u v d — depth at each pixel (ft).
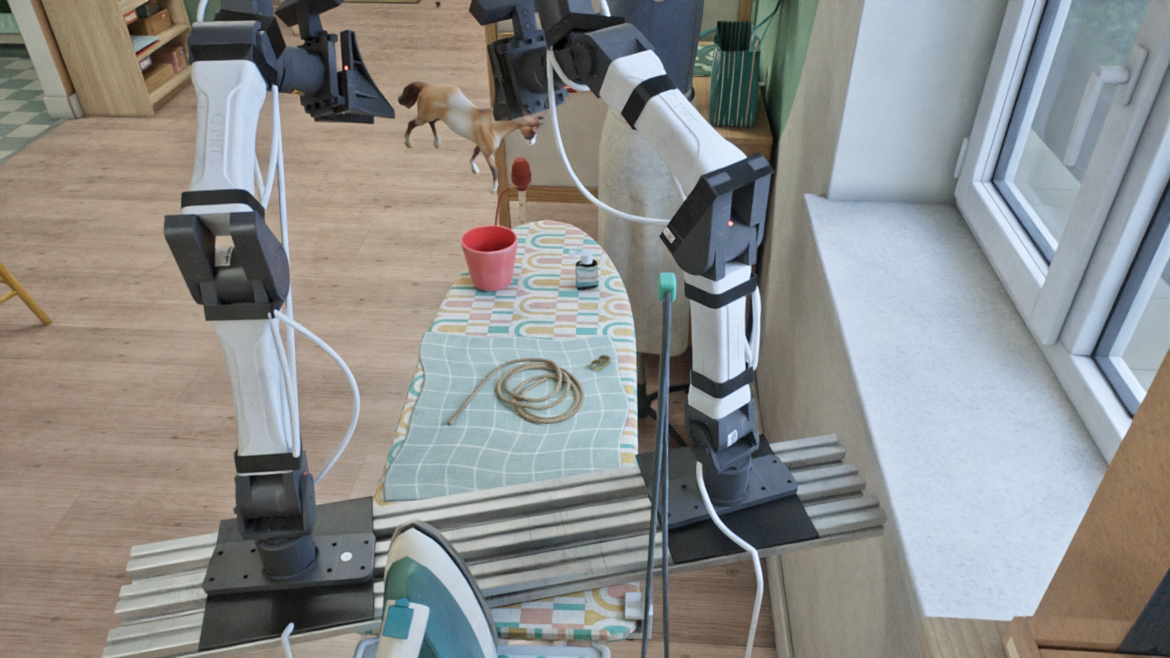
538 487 3.849
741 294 3.245
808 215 5.520
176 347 9.766
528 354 4.853
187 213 2.792
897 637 3.820
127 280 10.905
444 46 18.399
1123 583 2.090
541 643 6.681
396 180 13.204
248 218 2.788
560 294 5.356
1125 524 2.091
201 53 2.966
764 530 3.623
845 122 5.346
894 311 4.626
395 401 9.006
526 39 3.645
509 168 11.268
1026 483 3.603
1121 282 3.790
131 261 11.278
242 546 3.514
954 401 4.027
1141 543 2.023
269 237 2.925
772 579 6.932
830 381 5.341
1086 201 3.806
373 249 11.527
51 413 8.857
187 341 9.858
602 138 6.824
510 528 3.658
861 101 5.259
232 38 2.995
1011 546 3.333
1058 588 2.405
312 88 3.462
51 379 9.303
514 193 11.454
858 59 5.108
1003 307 4.656
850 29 5.180
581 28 3.261
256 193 12.851
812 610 5.606
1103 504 2.192
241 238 2.797
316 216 12.272
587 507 3.869
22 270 11.097
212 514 7.749
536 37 3.675
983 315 4.595
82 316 10.262
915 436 3.834
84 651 6.629
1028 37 4.651
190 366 9.485
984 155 5.069
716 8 9.877
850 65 5.145
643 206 6.563
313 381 9.274
